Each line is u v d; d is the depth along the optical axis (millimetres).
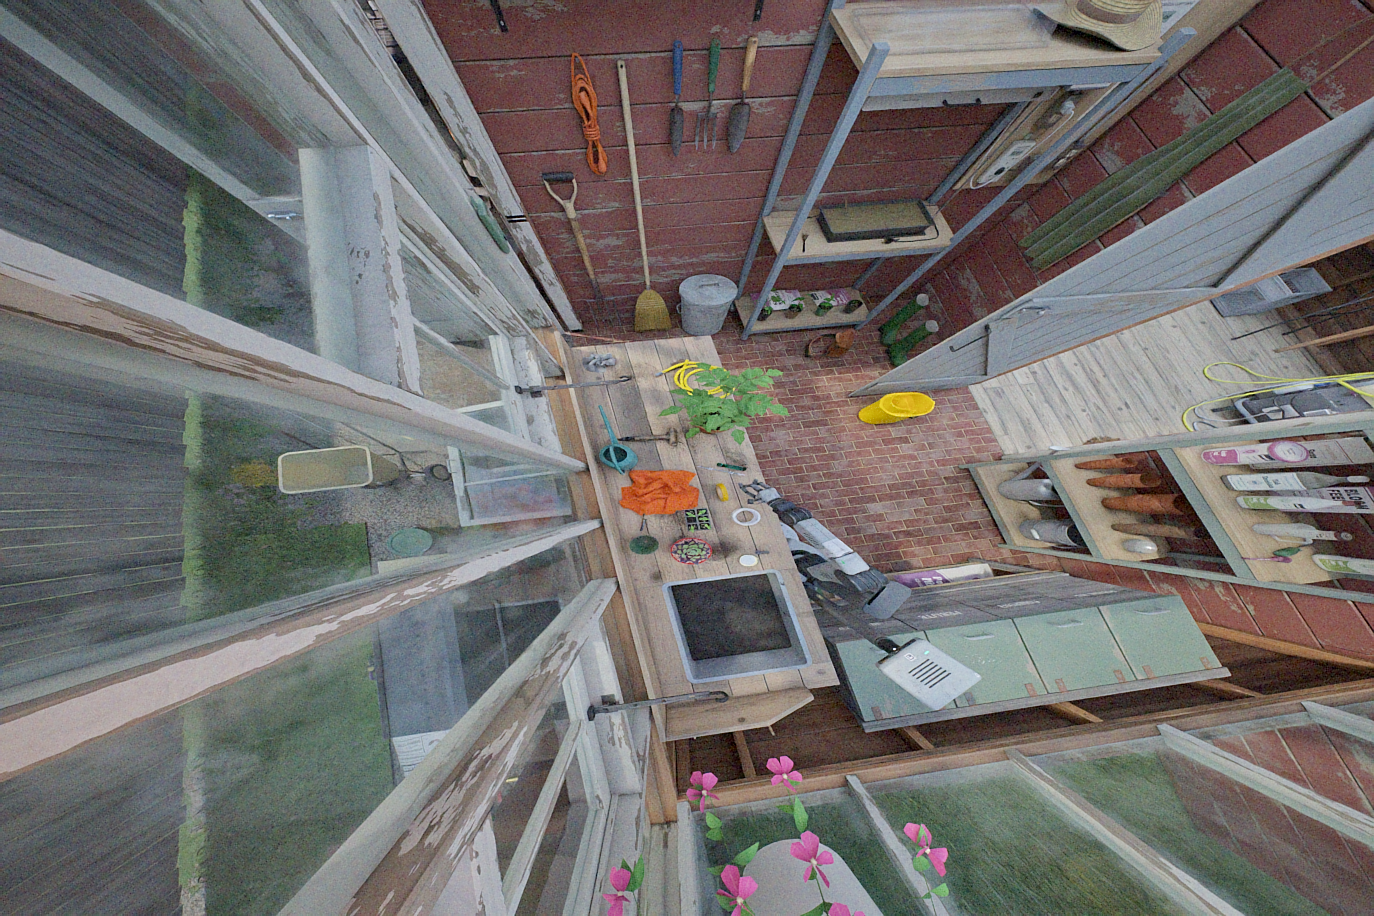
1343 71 925
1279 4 978
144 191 2156
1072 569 1951
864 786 929
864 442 2147
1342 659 1175
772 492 962
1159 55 882
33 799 1277
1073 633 1154
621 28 896
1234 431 1263
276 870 1590
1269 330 2413
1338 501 998
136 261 2019
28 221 1671
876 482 2091
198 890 1575
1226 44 1070
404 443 2077
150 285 2048
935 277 2231
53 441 1553
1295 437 1155
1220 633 1437
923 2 903
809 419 2176
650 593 1074
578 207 1416
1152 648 1149
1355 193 754
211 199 2426
